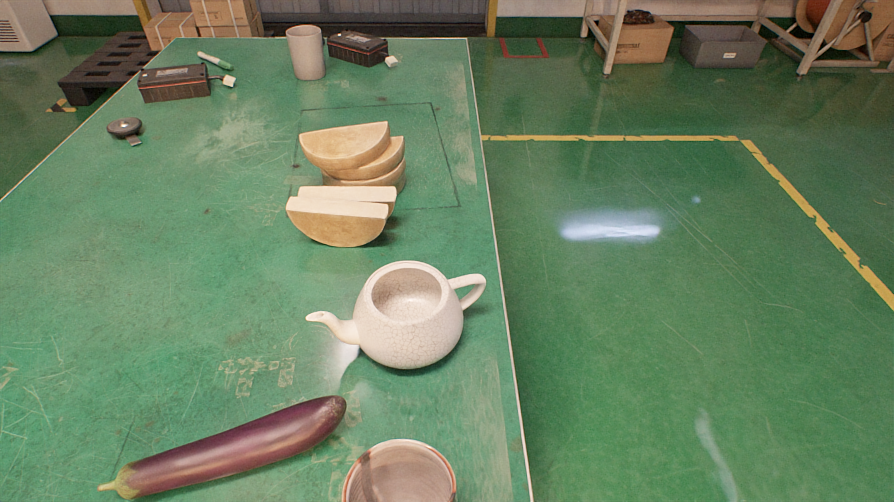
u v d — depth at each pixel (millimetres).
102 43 3530
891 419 1407
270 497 477
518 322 1662
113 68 2851
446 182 871
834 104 2870
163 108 1074
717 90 3001
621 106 2839
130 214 800
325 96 1121
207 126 1016
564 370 1523
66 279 692
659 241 1971
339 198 719
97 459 504
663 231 2017
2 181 2258
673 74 3174
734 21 3584
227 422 534
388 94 1130
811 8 3315
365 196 722
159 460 460
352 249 741
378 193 726
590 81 3089
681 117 2743
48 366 586
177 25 2977
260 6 3777
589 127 2655
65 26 3585
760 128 2655
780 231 2020
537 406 1432
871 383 1494
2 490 481
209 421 535
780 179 2296
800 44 3102
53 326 630
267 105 1087
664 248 1940
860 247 1950
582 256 1904
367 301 557
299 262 719
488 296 672
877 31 3172
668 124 2683
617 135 2593
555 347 1587
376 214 695
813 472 1295
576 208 2128
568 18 3566
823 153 2469
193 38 1387
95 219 790
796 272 1845
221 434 483
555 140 2552
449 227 780
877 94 2970
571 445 1346
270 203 824
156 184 863
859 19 3087
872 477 1286
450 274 702
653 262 1881
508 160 2408
